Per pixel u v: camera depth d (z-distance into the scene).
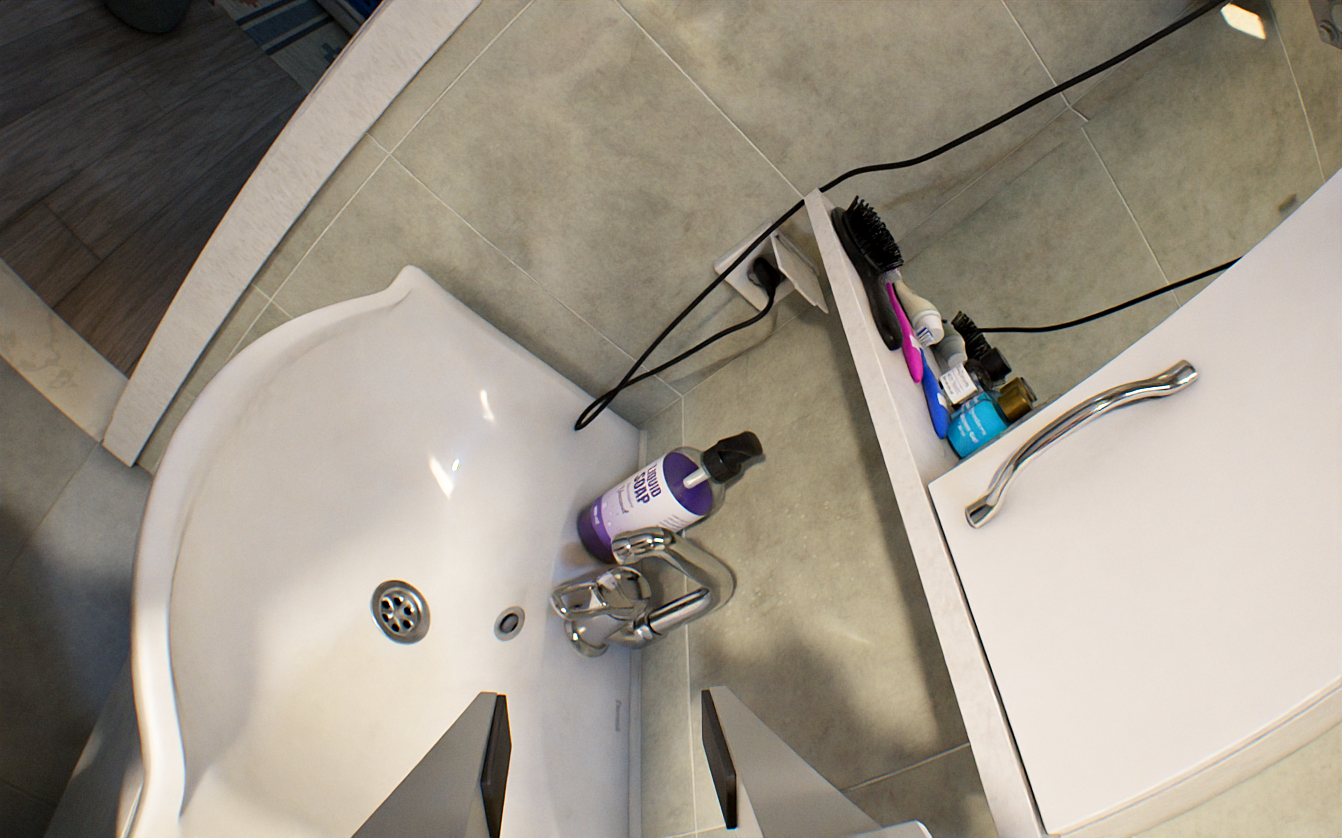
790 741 0.433
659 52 0.689
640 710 0.538
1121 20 0.726
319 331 0.565
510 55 0.671
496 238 0.759
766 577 0.577
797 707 0.454
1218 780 0.206
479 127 0.700
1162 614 0.231
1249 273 0.314
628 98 0.706
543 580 0.589
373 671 0.472
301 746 0.346
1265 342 0.283
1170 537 0.254
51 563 0.630
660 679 0.555
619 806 0.442
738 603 0.573
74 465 0.762
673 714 0.515
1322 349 0.258
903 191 0.790
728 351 0.863
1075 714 0.223
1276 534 0.221
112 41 1.309
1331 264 0.281
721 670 0.525
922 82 0.734
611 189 0.748
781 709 0.460
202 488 0.387
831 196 0.782
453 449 0.693
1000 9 0.707
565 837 0.384
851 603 0.501
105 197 1.104
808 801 0.092
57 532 0.669
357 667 0.462
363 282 0.765
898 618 0.465
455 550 0.634
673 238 0.783
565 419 0.789
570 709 0.490
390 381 0.665
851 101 0.735
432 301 0.729
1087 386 0.342
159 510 0.332
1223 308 0.313
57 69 1.114
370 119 0.665
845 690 0.443
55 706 0.499
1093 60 0.744
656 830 0.424
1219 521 0.243
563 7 0.658
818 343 0.781
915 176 0.783
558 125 0.710
